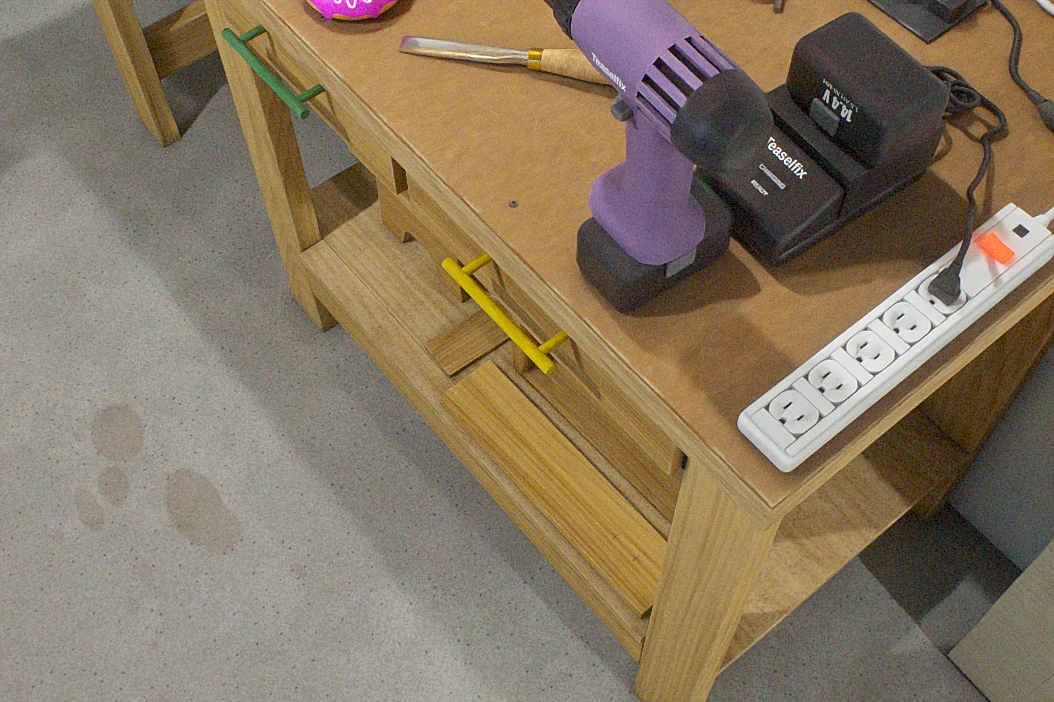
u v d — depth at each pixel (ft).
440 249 5.536
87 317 6.594
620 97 2.716
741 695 5.510
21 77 7.521
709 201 3.079
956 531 5.915
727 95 2.442
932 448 5.326
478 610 5.726
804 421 2.856
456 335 5.610
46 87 7.475
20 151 7.209
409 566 5.842
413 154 3.442
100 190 7.050
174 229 6.899
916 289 3.069
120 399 6.328
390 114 3.492
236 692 5.531
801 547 5.091
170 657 5.617
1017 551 5.749
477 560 5.856
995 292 3.067
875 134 2.960
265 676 5.569
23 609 5.740
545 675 5.564
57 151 7.207
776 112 3.172
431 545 5.897
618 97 2.808
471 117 3.484
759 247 3.164
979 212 3.296
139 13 7.803
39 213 6.966
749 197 3.148
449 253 5.472
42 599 5.765
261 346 6.491
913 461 5.294
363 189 6.096
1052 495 5.293
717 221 3.056
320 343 6.498
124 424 6.252
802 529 5.133
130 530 5.947
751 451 2.926
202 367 6.426
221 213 6.956
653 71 2.515
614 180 3.029
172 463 6.134
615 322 3.119
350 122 4.091
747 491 2.905
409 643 5.646
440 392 5.488
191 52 6.960
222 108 7.373
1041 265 3.158
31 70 7.551
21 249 6.835
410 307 5.727
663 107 2.510
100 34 7.708
